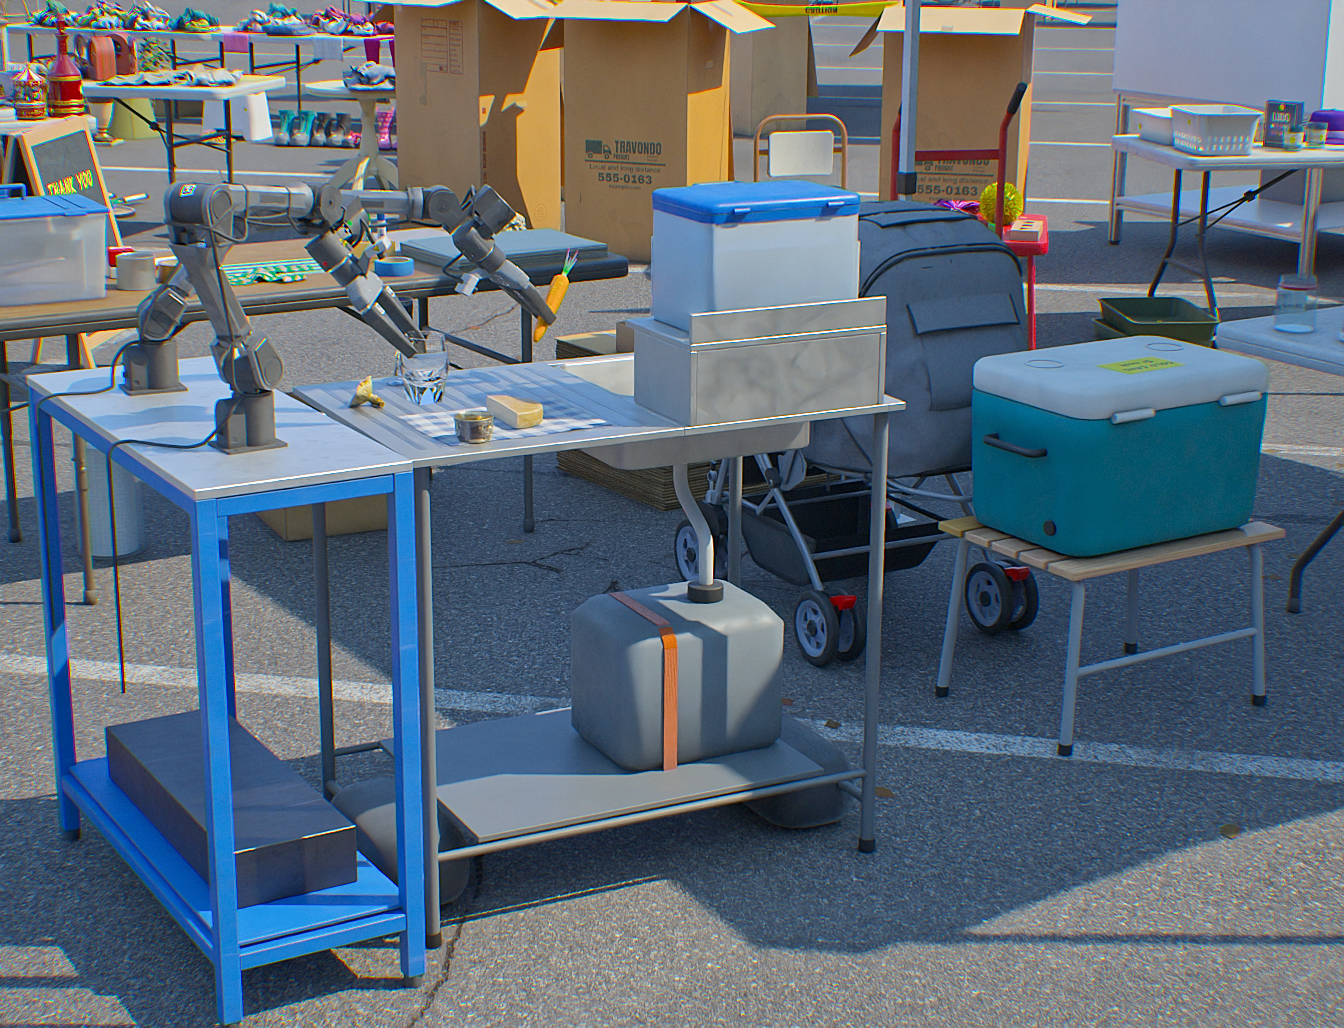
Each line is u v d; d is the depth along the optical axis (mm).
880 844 4205
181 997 3624
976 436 4755
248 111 14785
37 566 5841
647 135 10199
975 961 3757
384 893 3655
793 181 3941
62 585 4071
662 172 10217
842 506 5737
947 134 9909
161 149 14376
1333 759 4618
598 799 3958
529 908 3940
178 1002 3608
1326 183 10645
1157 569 5865
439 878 3882
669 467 6339
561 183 11245
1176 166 8311
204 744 3379
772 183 3907
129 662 5143
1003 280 4996
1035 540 4656
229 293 3368
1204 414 4629
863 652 5233
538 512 6352
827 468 5179
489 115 10685
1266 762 4601
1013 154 9859
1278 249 10814
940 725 4790
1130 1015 3583
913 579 5772
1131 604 5195
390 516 3444
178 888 3669
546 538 6107
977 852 4173
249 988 3655
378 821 3929
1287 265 10378
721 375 3745
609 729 4087
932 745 4681
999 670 5121
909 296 4892
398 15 10897
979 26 9573
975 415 4744
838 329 3827
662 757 4078
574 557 5941
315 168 13515
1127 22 10586
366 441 3533
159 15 16102
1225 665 5160
